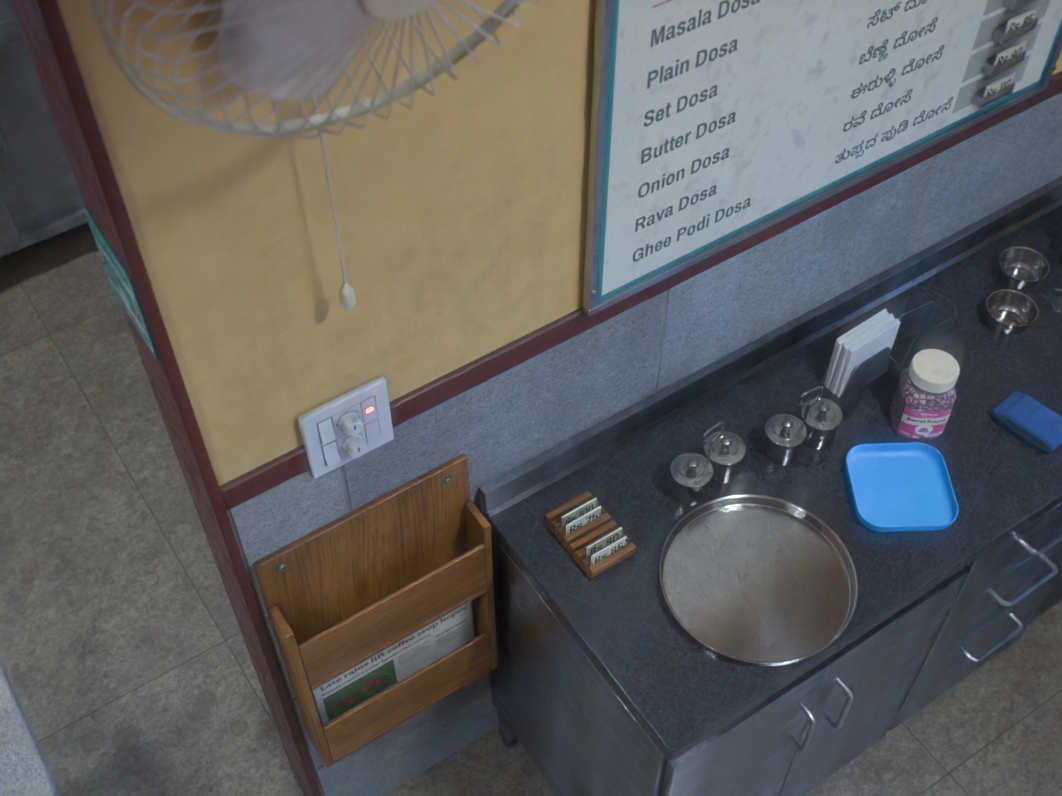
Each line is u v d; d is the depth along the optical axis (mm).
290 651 2001
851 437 2268
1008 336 2420
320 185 1494
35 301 3752
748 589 2069
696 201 1922
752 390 2340
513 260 1795
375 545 2053
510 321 1887
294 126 1148
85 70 1223
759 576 2085
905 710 2631
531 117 1621
